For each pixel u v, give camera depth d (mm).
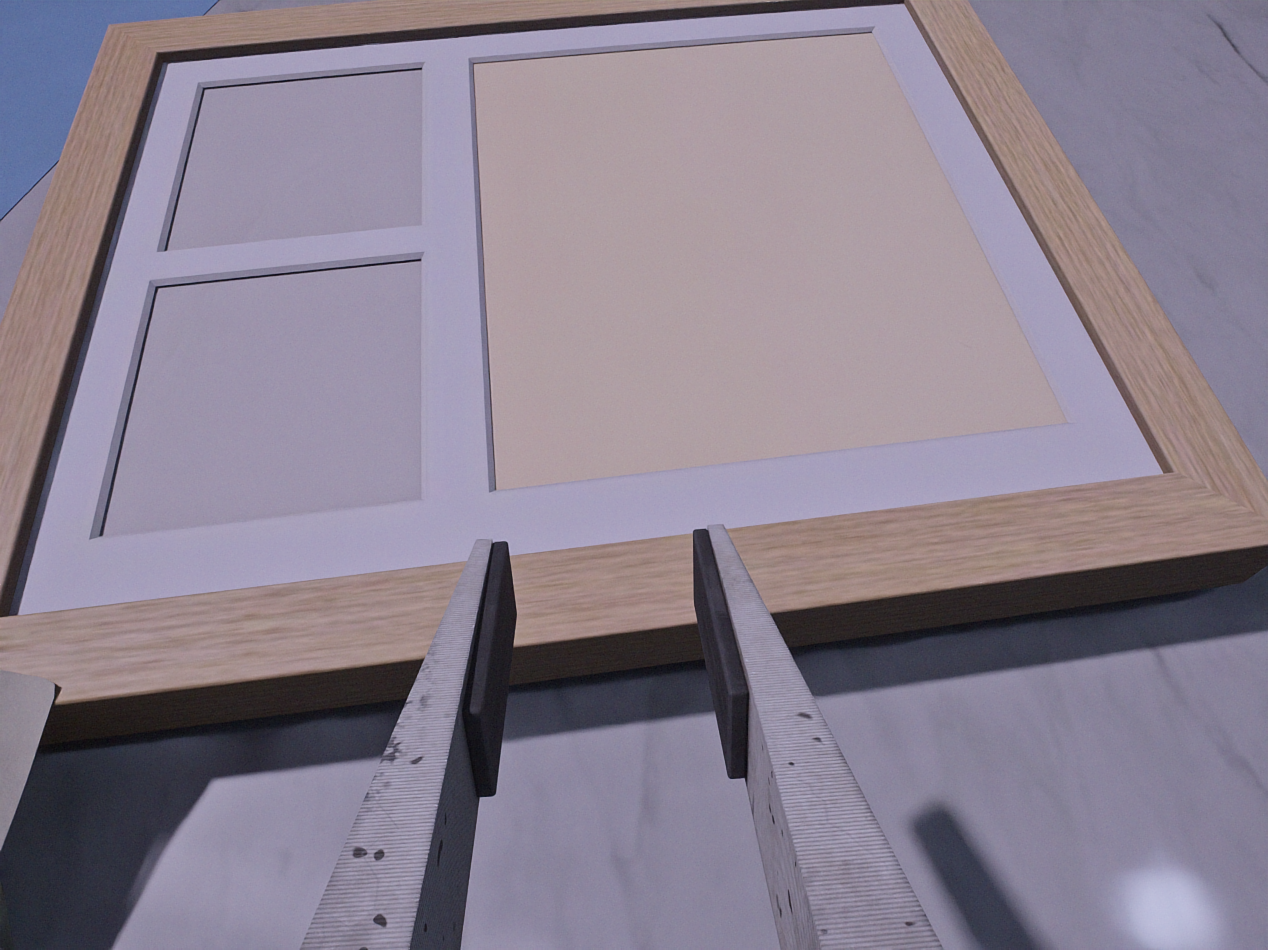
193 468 184
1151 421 185
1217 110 293
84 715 158
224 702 162
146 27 267
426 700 82
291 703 167
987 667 186
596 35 270
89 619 160
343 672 157
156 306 210
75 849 166
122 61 257
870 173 237
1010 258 217
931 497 179
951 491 180
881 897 60
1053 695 183
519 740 178
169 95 254
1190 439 183
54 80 301
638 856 166
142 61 257
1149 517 172
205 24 268
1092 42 314
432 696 82
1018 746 177
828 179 235
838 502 178
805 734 75
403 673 162
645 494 179
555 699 182
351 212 228
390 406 193
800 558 167
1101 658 187
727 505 178
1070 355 200
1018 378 198
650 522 176
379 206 229
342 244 219
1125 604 194
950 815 170
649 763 175
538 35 270
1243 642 189
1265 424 221
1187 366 193
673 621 160
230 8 326
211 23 268
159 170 235
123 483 182
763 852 80
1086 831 168
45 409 187
